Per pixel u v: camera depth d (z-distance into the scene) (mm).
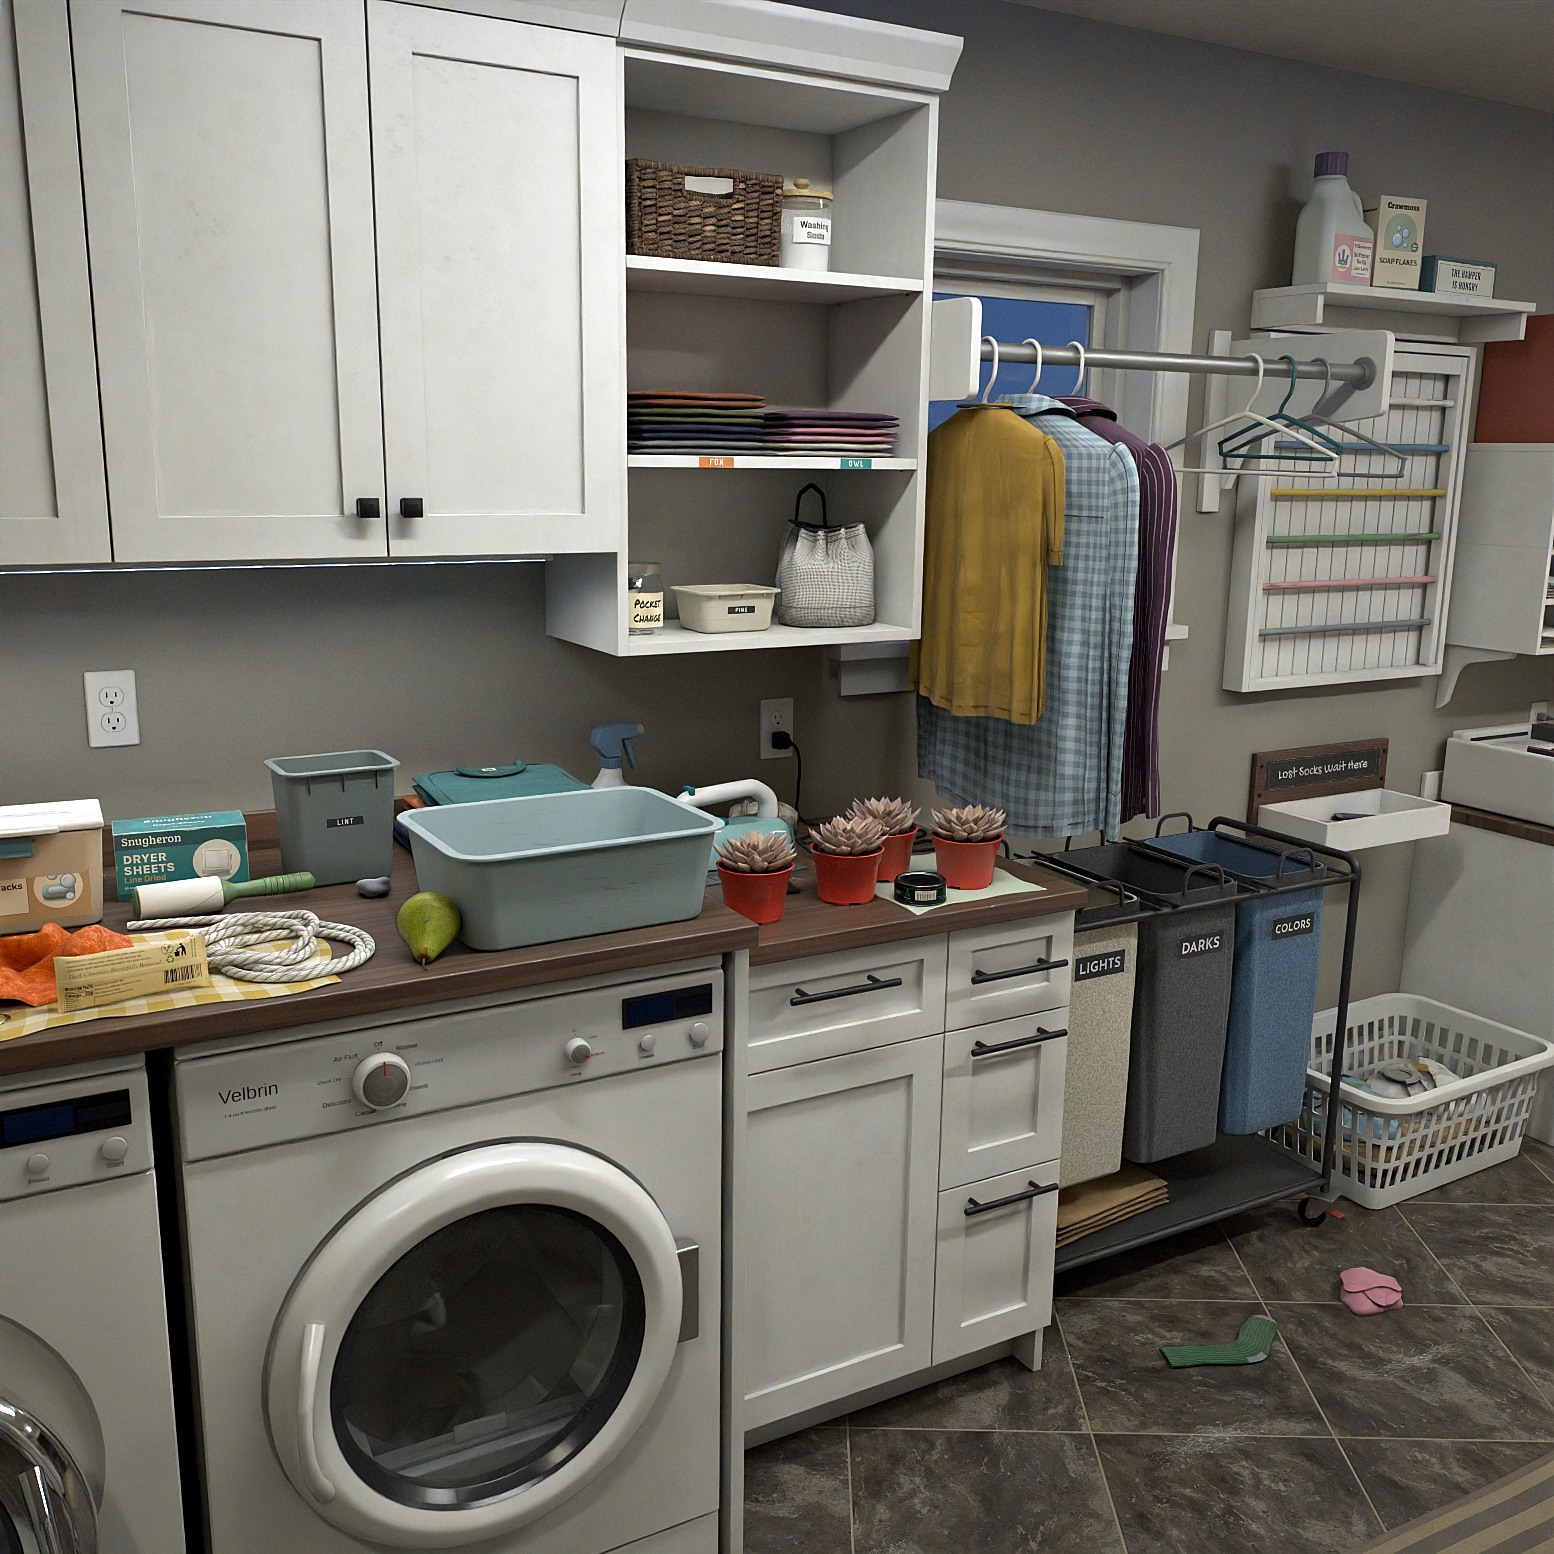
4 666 2158
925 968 2351
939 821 2428
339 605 2379
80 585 2187
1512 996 3659
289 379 1973
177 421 1916
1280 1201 3314
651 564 2378
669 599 2653
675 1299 1995
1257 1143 3328
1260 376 2739
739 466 2343
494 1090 1849
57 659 2190
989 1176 2507
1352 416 2940
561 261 2125
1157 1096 2911
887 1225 2425
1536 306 3694
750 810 2706
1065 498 2436
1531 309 3382
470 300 2072
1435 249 3475
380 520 2060
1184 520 3246
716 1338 2103
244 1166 1715
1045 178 2895
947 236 2794
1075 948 2726
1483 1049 3639
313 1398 1719
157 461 1913
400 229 1999
